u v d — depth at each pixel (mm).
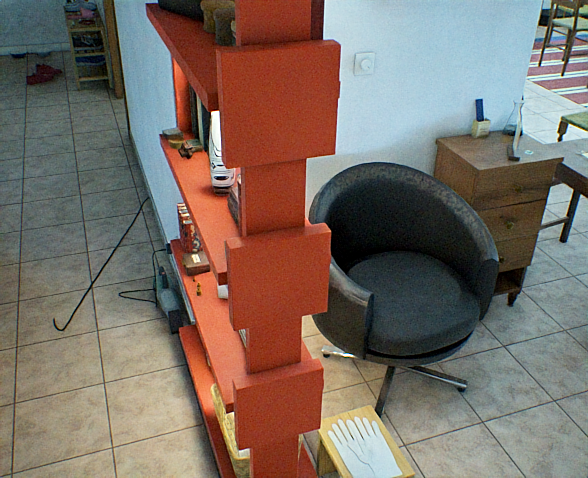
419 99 2591
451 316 2241
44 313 2895
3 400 2438
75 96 5393
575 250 3457
